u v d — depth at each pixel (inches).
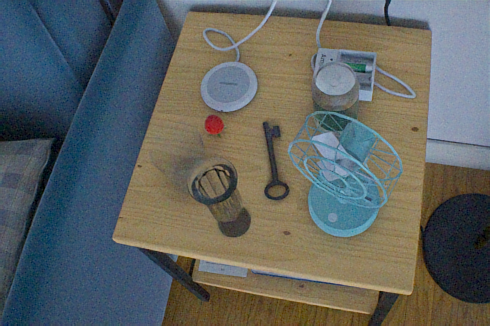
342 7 33.82
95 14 32.16
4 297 29.27
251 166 29.94
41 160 33.17
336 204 27.17
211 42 34.53
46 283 26.03
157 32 35.55
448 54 35.40
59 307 27.55
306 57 32.71
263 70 32.80
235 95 31.76
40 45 28.87
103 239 31.75
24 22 27.16
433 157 48.67
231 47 32.40
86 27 31.32
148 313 40.16
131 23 32.28
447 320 43.05
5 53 29.98
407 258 26.11
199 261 42.32
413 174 28.08
